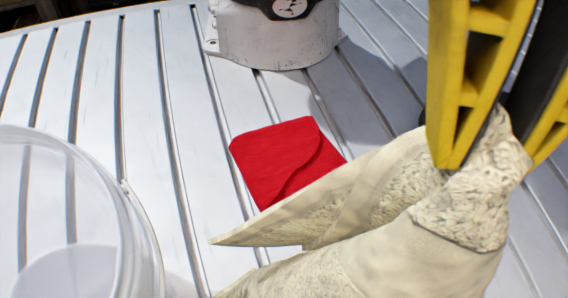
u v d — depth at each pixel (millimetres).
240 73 525
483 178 68
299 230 164
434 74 71
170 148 460
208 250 369
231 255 366
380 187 107
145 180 418
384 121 485
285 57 514
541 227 381
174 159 450
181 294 340
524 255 361
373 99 500
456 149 74
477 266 92
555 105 64
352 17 632
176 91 503
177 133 459
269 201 393
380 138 457
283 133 455
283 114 479
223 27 500
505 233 85
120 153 455
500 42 58
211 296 340
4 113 481
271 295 190
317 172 423
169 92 503
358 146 450
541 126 67
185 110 482
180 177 435
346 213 126
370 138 457
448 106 67
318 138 447
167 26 600
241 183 431
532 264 354
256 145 443
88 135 457
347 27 599
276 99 495
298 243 200
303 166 428
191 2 653
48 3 1276
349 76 524
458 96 65
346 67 553
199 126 466
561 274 344
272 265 250
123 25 626
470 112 68
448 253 86
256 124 469
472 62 69
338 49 570
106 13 639
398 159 98
